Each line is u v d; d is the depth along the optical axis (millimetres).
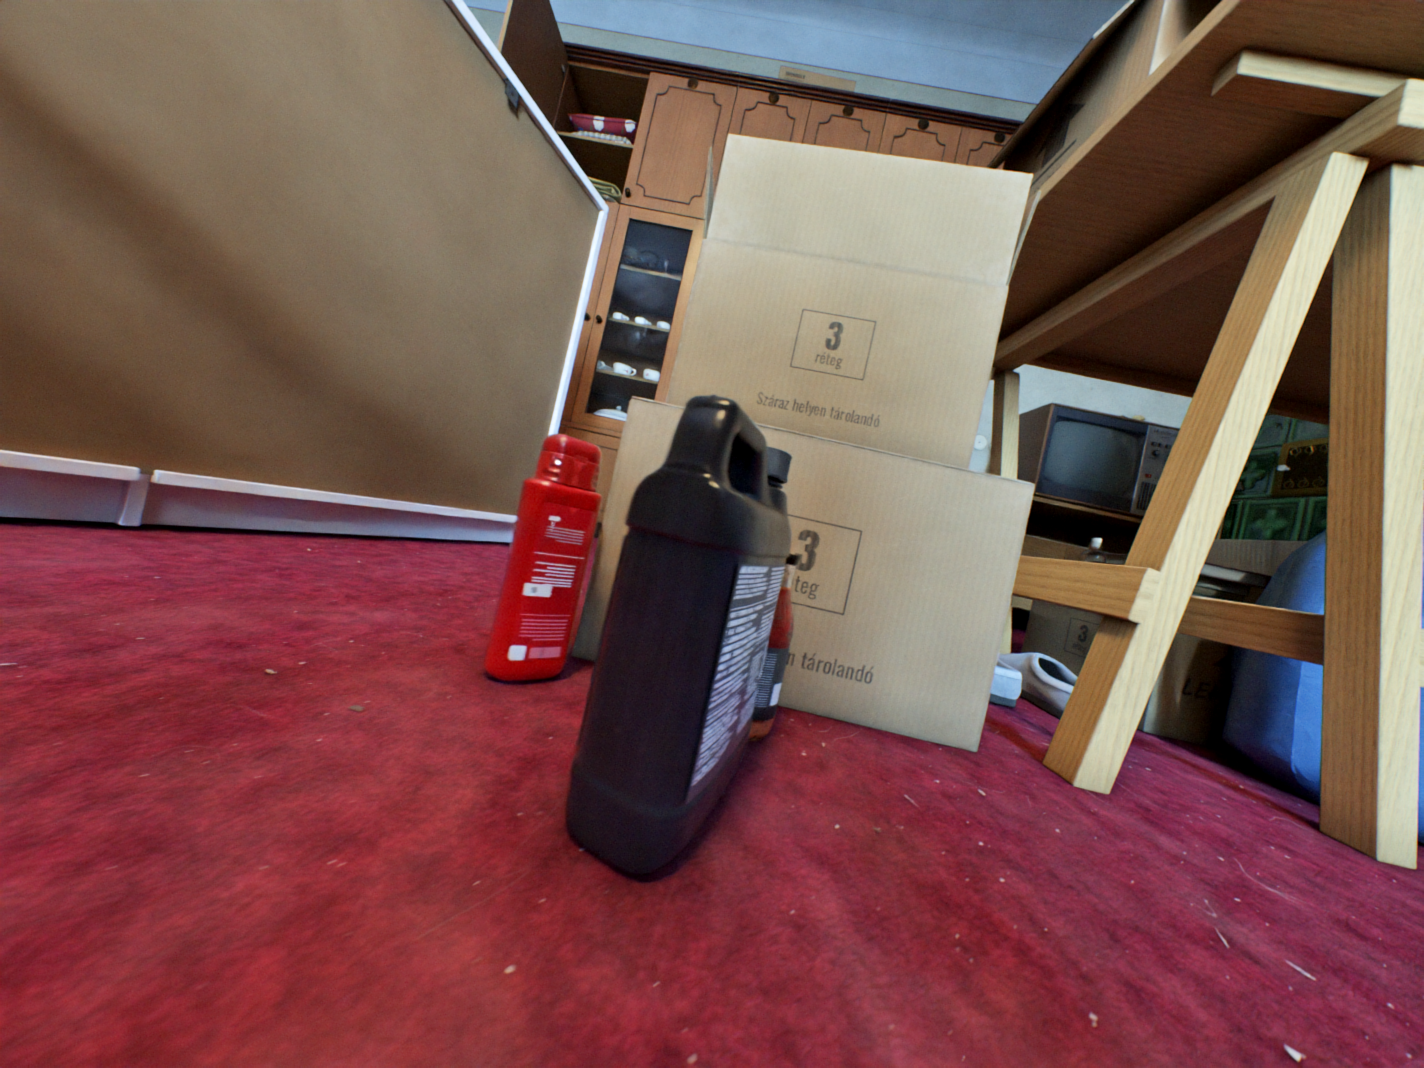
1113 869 290
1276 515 1933
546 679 384
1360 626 415
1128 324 821
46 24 425
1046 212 625
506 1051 128
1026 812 340
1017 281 774
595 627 449
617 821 198
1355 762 414
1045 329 787
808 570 441
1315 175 419
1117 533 2075
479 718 299
